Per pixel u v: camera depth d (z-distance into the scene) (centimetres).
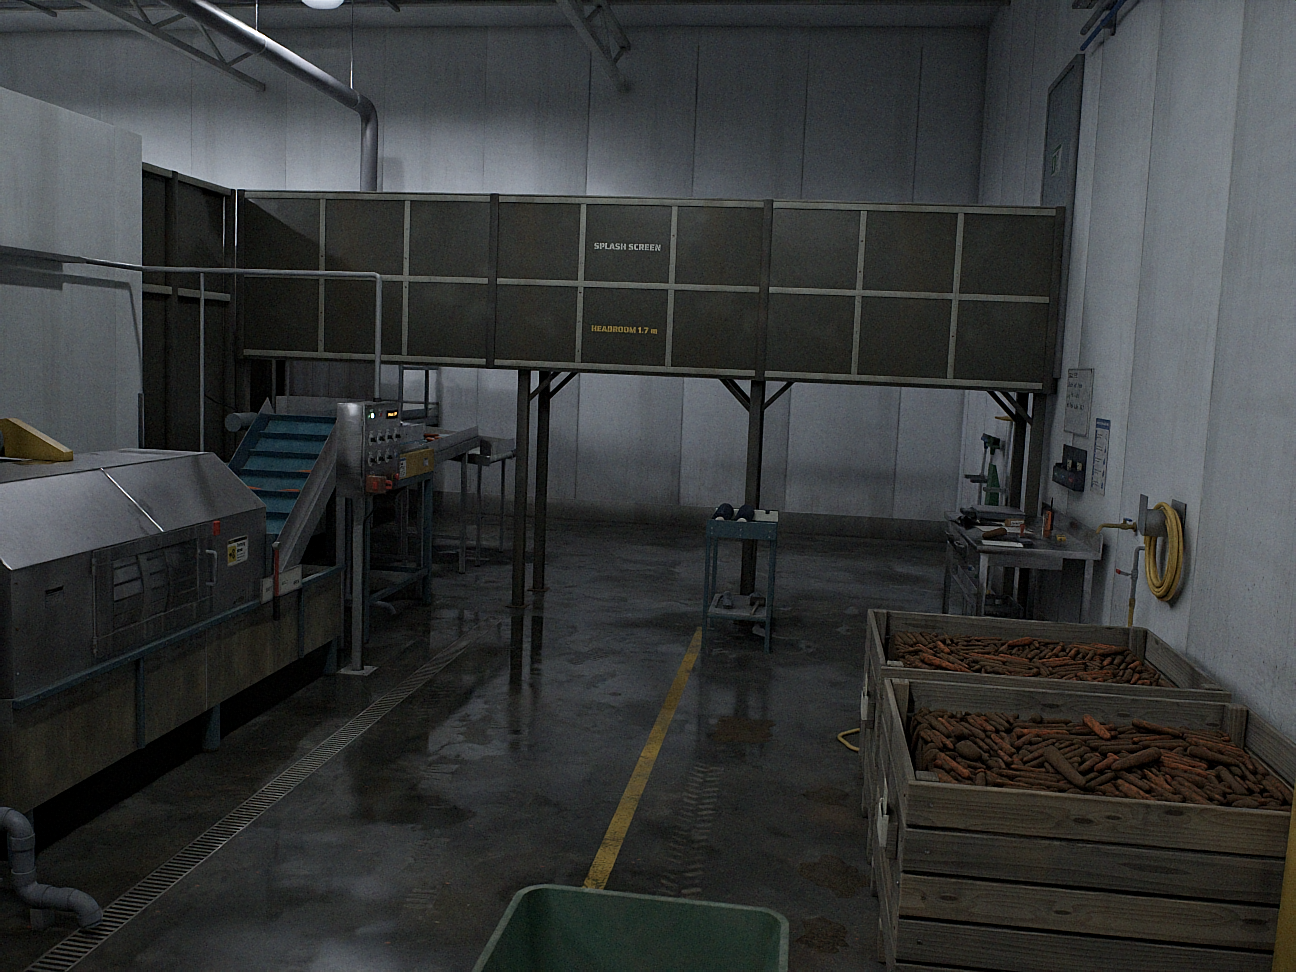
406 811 436.9
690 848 414.6
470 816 435.0
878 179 1167.7
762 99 1176.2
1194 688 410.5
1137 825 278.2
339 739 514.5
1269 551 384.7
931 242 725.5
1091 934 292.6
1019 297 720.6
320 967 322.7
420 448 774.3
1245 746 362.6
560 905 247.6
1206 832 275.9
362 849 401.5
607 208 753.6
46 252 544.2
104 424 620.8
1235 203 434.1
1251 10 426.0
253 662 521.5
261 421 669.7
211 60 1138.7
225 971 318.0
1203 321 463.8
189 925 342.4
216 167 1271.2
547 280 764.0
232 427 659.0
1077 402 671.4
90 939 331.0
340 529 657.9
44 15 1220.1
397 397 1268.4
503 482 1016.8
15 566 358.8
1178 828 276.8
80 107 1287.7
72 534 395.1
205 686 479.5
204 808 430.4
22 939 328.8
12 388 545.9
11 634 358.1
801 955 341.1
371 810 436.3
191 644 466.5
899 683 375.4
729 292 747.7
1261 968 277.3
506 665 651.2
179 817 421.0
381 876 381.4
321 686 594.5
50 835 399.7
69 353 587.3
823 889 385.8
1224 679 418.5
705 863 402.5
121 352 632.4
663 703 591.2
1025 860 283.2
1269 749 342.0
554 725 548.1
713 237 745.4
